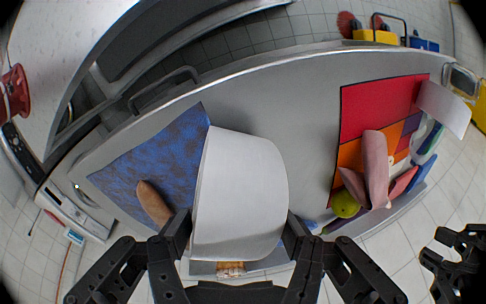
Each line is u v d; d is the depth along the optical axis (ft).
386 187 0.561
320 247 0.204
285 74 0.472
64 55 0.409
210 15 1.850
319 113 0.577
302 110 0.565
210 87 0.485
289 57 0.445
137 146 0.592
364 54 0.400
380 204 0.537
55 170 1.555
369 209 0.536
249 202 0.294
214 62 2.822
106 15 0.381
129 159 0.630
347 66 0.443
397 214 1.233
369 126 0.626
